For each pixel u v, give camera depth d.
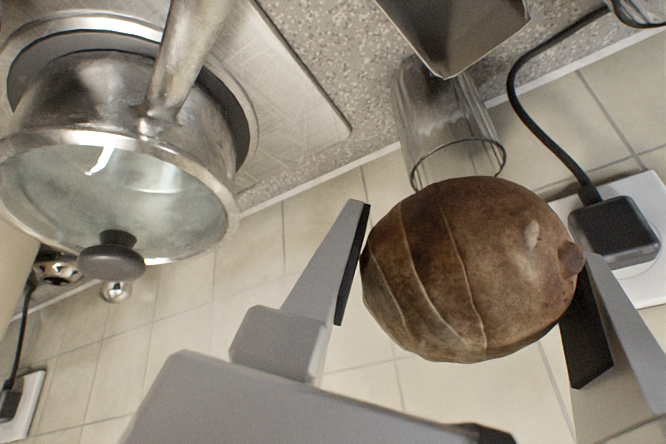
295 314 0.071
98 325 0.517
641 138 0.267
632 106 0.279
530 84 0.326
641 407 0.068
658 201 0.238
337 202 0.387
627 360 0.074
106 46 0.250
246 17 0.250
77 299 0.576
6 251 0.387
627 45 0.299
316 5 0.254
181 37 0.175
